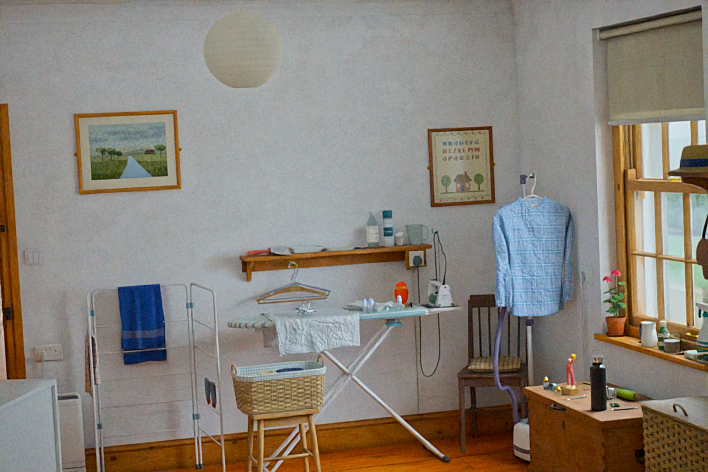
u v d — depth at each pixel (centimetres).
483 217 780.7
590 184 692.0
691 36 595.8
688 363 598.1
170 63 727.0
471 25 771.8
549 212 707.9
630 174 673.5
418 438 734.3
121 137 721.7
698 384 596.5
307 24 746.0
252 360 748.9
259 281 747.3
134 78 722.3
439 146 770.2
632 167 678.0
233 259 742.6
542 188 753.6
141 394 733.4
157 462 735.7
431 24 765.3
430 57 766.3
